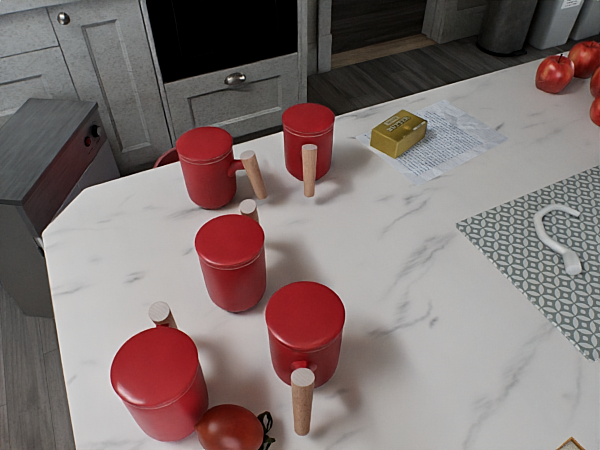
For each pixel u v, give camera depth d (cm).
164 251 74.6
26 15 155.2
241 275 59.7
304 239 76.3
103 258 73.7
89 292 69.1
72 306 67.4
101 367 60.8
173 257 73.8
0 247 145.8
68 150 151.0
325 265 72.6
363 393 58.3
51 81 172.0
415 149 92.9
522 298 68.1
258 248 59.4
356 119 100.3
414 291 69.1
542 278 69.7
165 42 181.5
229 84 203.2
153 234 77.2
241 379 59.7
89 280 70.6
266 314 52.6
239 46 196.2
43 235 77.1
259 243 59.9
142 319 65.9
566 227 77.0
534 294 67.7
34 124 154.9
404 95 280.0
